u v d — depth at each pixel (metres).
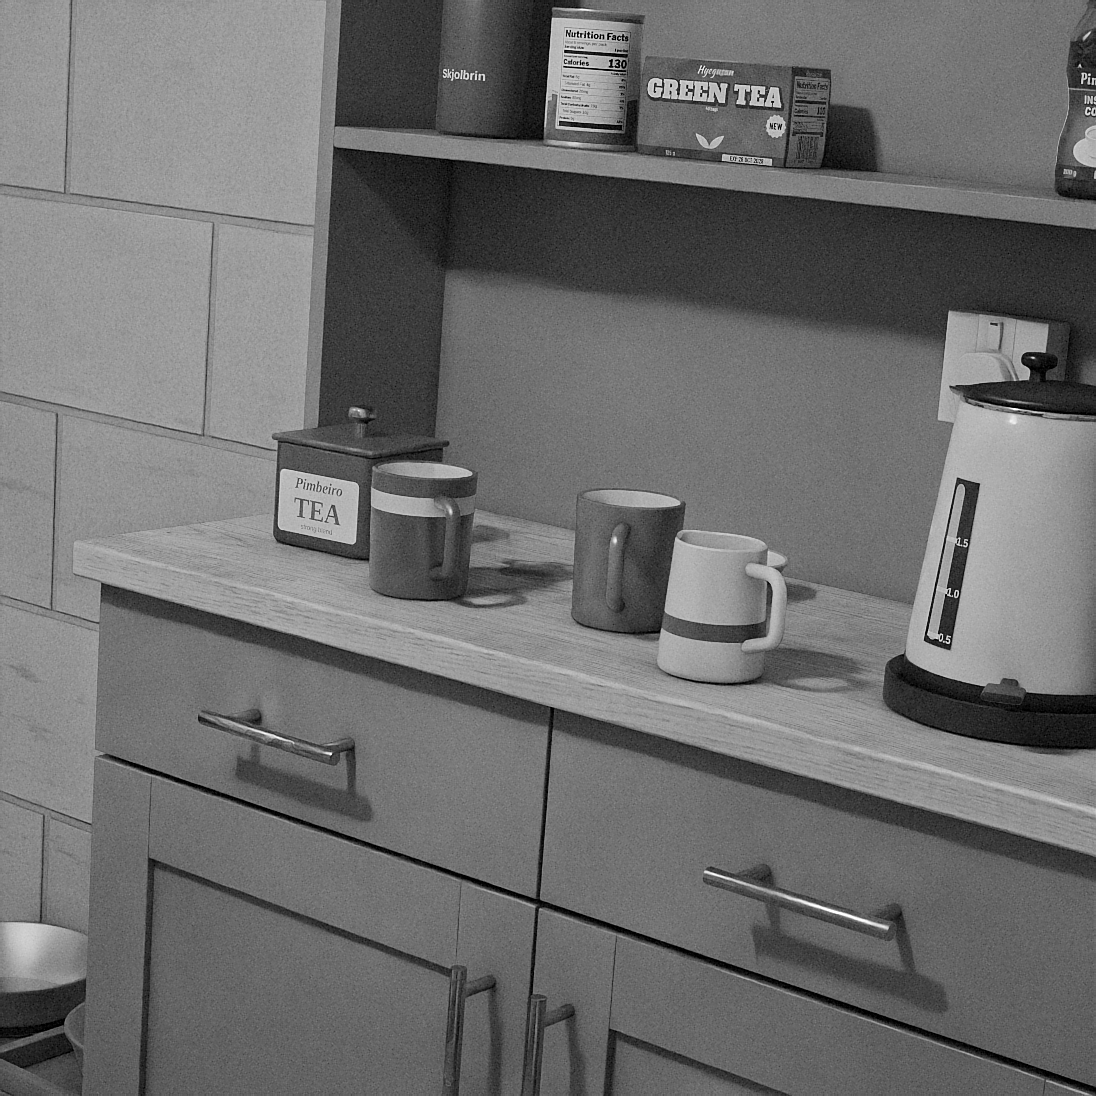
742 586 1.676
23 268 2.651
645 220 2.115
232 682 1.933
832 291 2.006
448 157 2.038
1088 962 1.492
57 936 2.652
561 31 1.974
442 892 1.818
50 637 2.689
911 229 1.955
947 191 1.754
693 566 1.678
